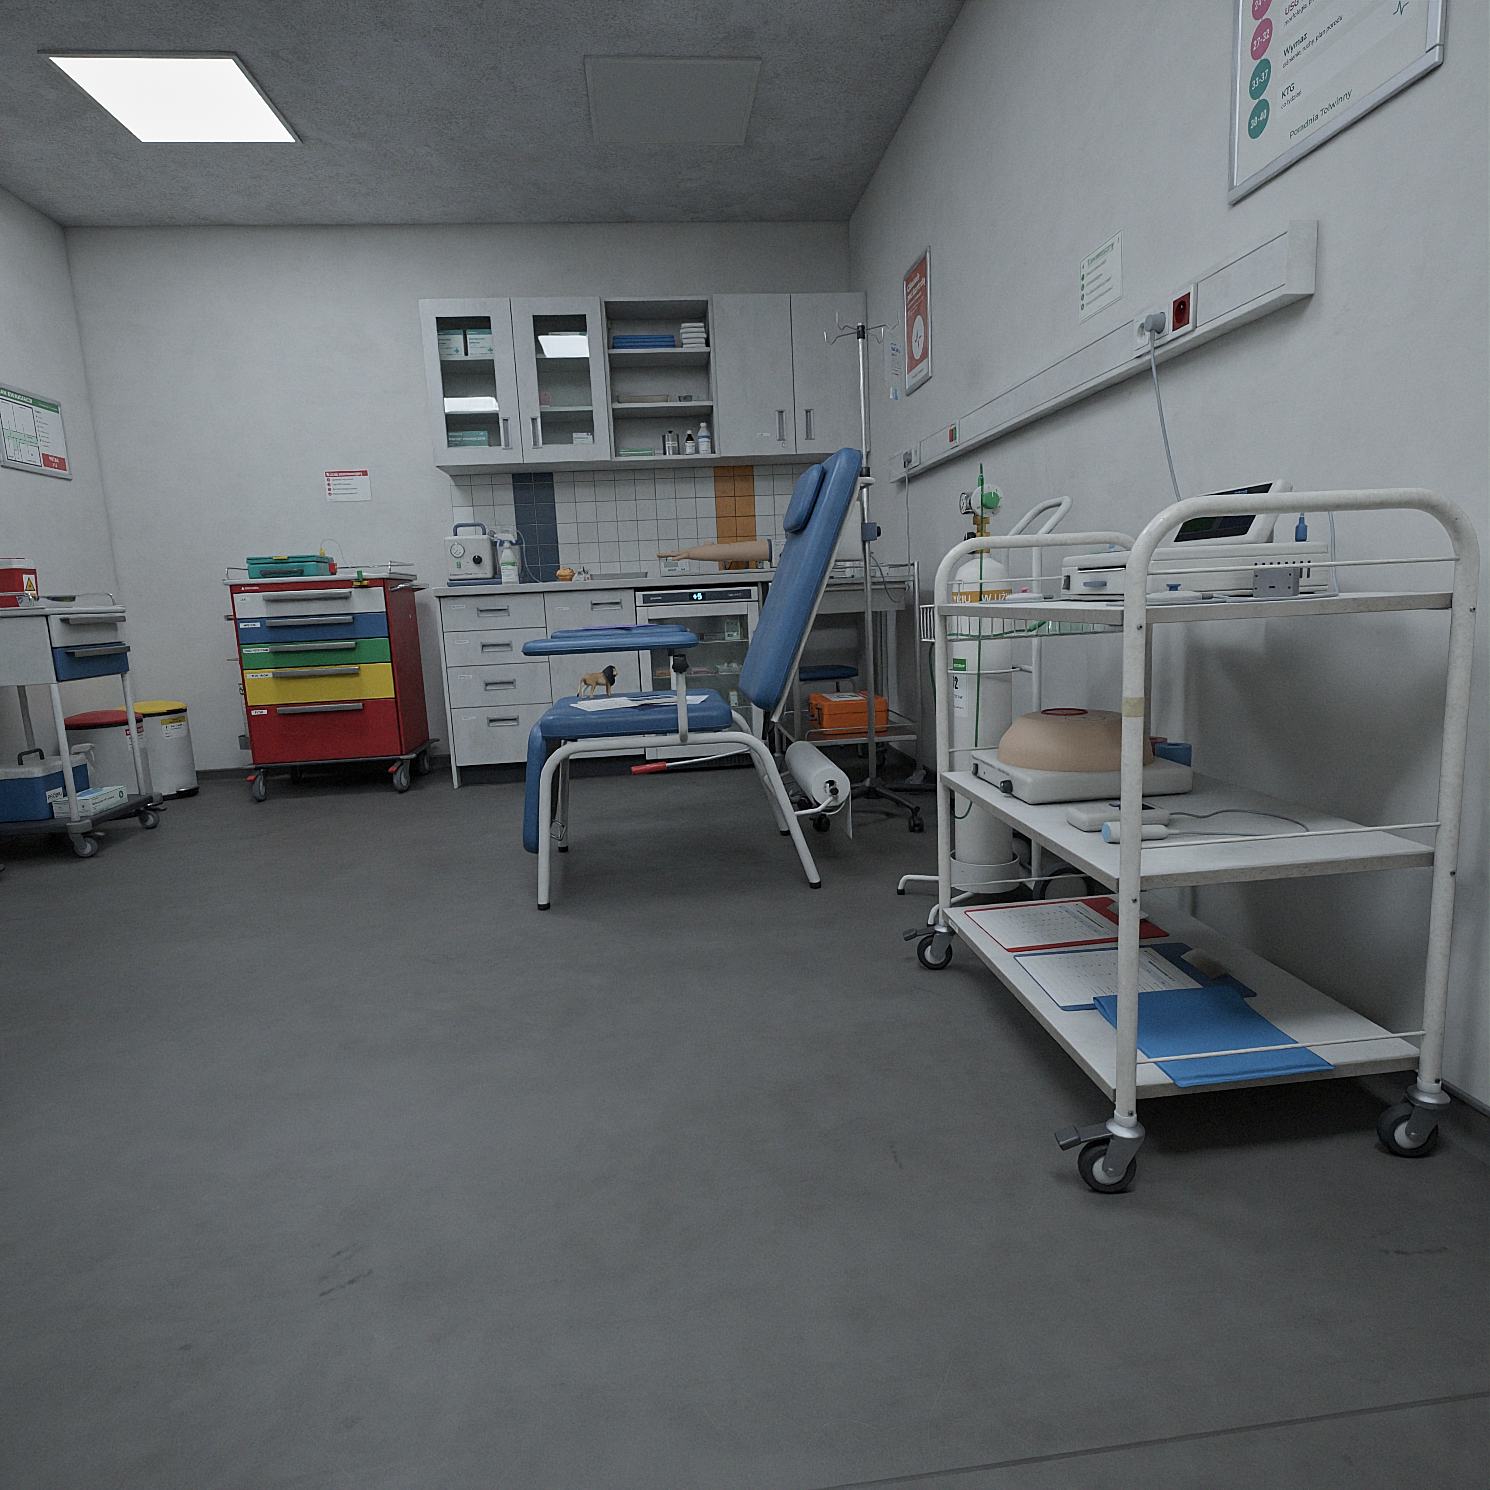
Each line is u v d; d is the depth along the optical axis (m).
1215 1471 0.846
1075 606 1.327
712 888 2.597
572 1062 1.653
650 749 4.250
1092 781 1.581
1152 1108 1.425
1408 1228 1.143
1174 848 1.299
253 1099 1.579
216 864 3.100
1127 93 2.007
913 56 3.179
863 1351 0.997
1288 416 1.574
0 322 3.749
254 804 4.063
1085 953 1.667
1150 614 1.135
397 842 3.279
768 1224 1.205
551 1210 1.253
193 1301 1.117
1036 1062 1.578
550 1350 1.019
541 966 2.097
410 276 4.398
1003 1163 1.308
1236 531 1.436
